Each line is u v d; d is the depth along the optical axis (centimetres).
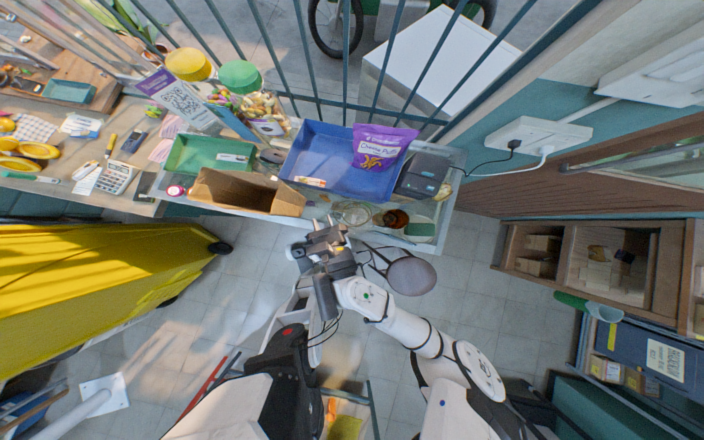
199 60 30.8
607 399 108.4
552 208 90.6
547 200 80.3
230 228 142.6
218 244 129.9
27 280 53.0
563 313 133.5
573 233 95.8
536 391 117.4
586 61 23.1
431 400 21.6
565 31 24.2
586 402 105.4
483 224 142.7
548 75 25.8
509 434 17.9
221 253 123.8
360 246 140.5
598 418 99.7
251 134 43.0
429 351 25.7
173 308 134.5
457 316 133.3
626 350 107.8
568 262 93.8
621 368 115.7
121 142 54.9
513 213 116.1
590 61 23.0
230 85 30.1
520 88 29.0
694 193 49.3
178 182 55.8
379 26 138.5
